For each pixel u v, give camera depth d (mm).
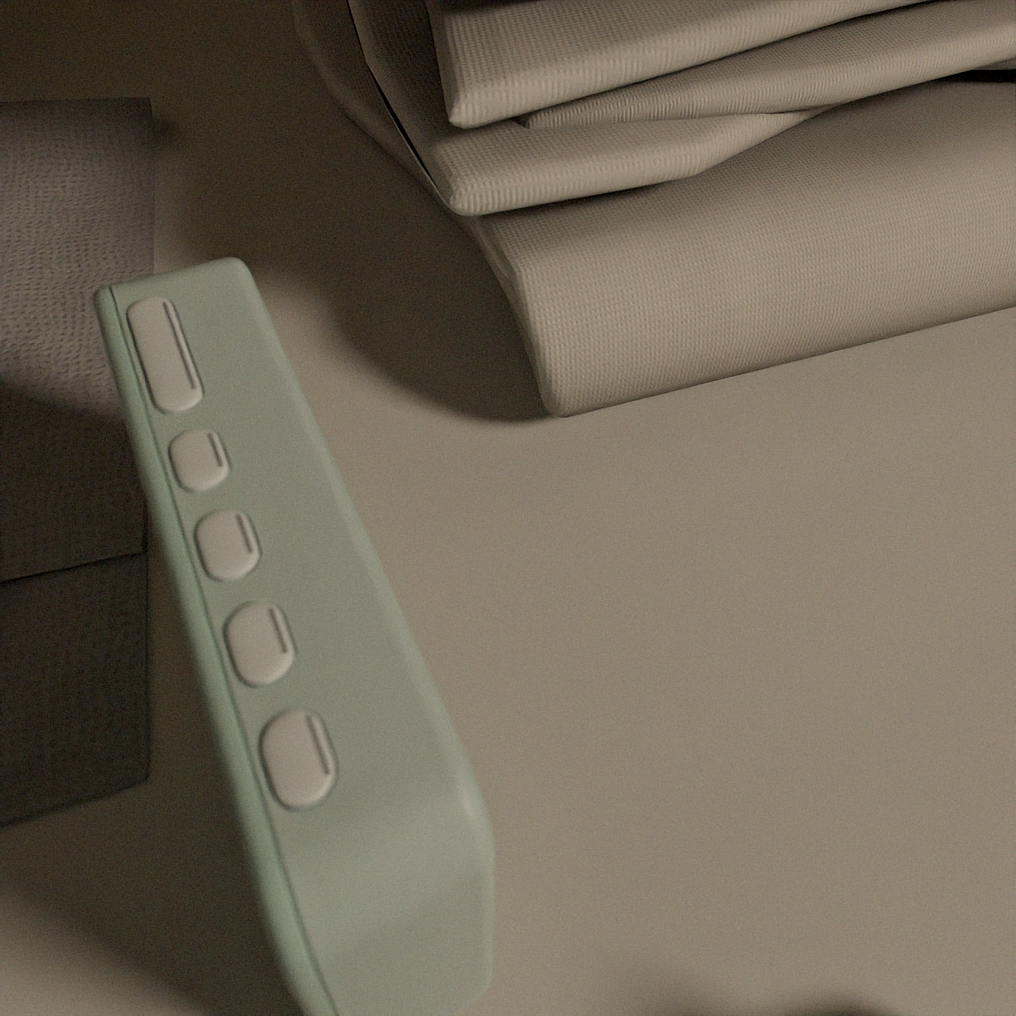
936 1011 146
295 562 113
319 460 124
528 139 192
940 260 230
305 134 295
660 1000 142
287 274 247
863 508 217
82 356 214
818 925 152
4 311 219
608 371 202
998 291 247
